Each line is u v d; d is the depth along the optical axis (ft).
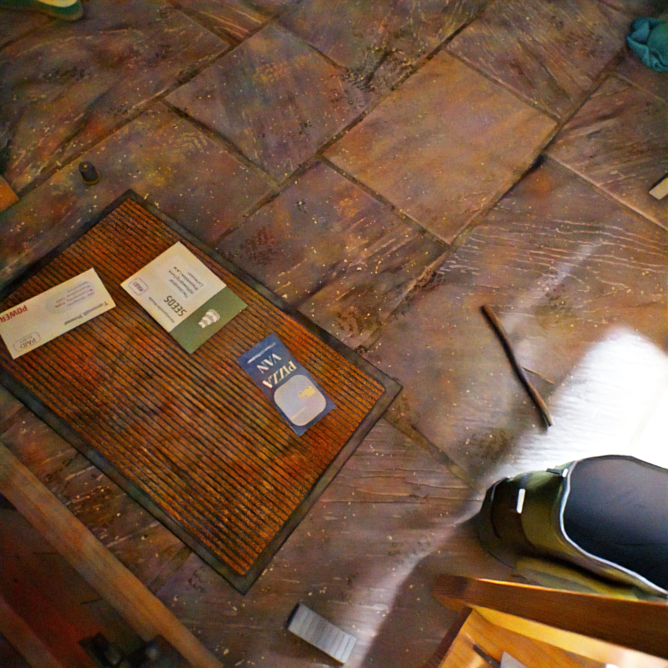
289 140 4.404
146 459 3.247
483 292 3.971
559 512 2.329
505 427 3.556
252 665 2.878
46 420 3.294
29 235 3.828
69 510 3.114
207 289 3.735
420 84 4.806
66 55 4.574
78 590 2.704
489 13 5.295
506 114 4.751
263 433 3.374
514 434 3.541
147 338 3.567
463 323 3.849
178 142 4.290
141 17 4.844
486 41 5.122
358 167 4.354
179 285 3.729
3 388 3.369
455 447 3.468
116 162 4.155
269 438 3.365
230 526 3.134
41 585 2.184
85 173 3.944
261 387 3.488
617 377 3.781
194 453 3.290
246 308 3.722
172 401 3.409
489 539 2.919
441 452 3.456
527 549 2.596
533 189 4.422
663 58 5.115
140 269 3.774
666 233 4.366
